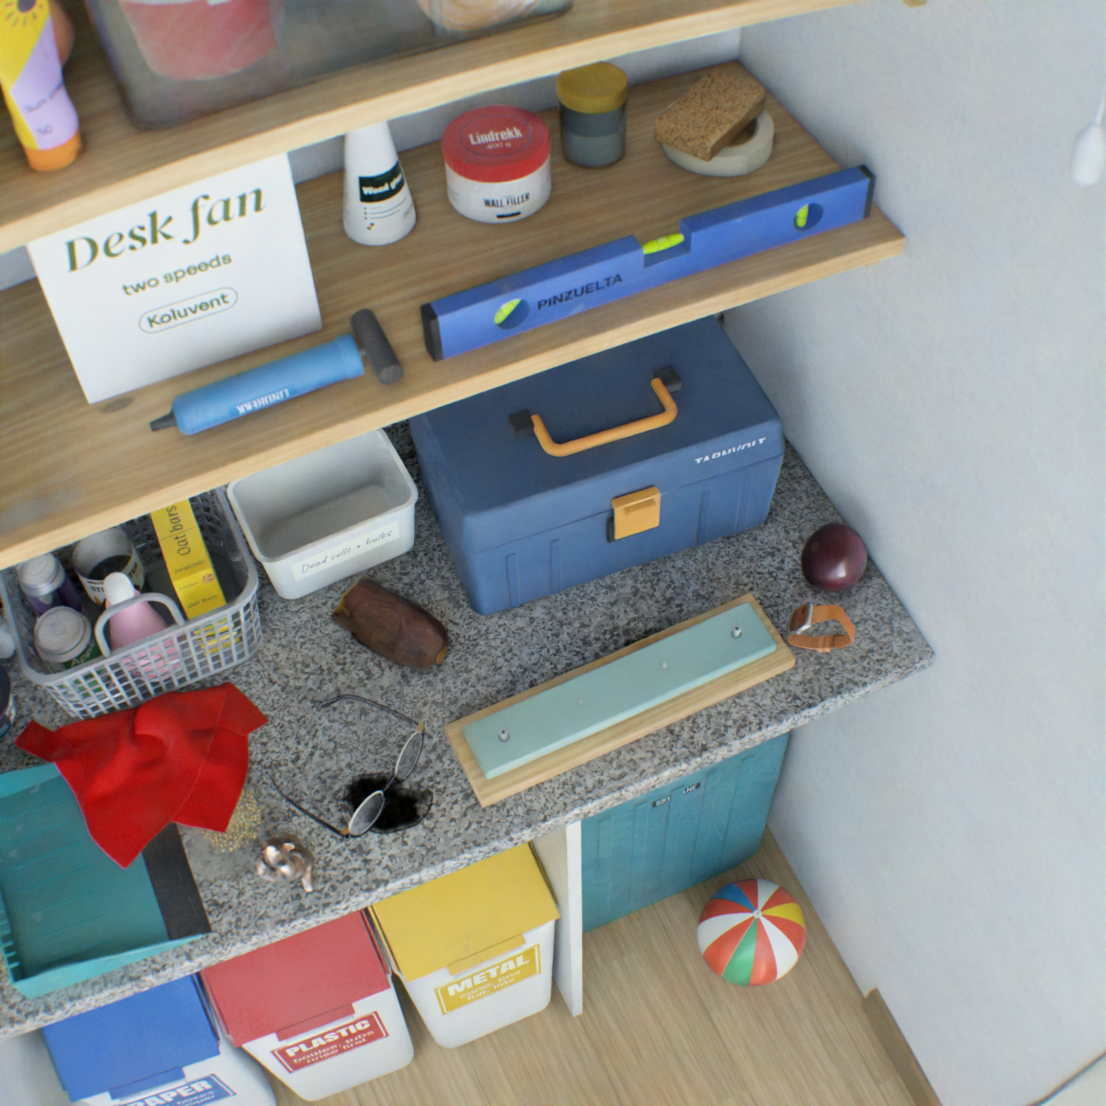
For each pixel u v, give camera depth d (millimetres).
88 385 1147
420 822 1420
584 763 1452
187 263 1085
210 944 1348
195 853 1406
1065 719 1284
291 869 1331
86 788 1439
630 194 1291
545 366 1187
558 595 1573
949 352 1259
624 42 940
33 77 813
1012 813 1457
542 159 1236
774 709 1479
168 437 1138
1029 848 1442
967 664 1448
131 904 1369
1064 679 1262
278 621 1567
